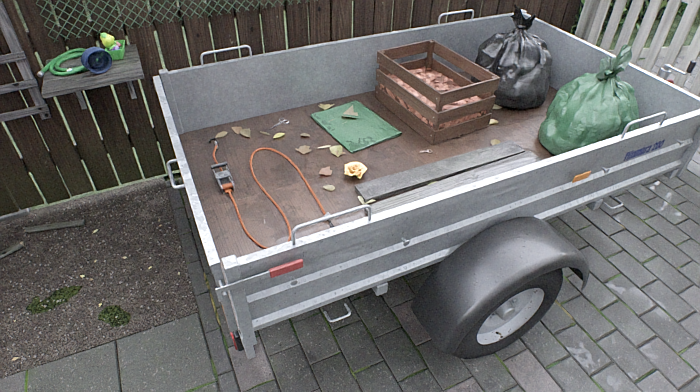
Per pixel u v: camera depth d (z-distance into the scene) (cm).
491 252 144.6
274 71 212.4
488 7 288.4
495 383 172.0
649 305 199.4
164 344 183.0
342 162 194.6
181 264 216.1
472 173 186.2
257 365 177.0
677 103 189.5
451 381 172.7
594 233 234.3
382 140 206.5
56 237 228.5
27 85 197.7
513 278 137.6
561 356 180.5
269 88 216.7
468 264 145.5
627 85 186.9
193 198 130.1
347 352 181.8
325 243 120.6
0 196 226.0
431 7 271.0
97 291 203.0
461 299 142.2
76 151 230.7
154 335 186.1
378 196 175.4
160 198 252.2
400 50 226.5
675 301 200.9
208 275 210.9
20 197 231.2
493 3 288.1
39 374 171.2
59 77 185.0
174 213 242.6
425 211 131.2
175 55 223.2
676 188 264.5
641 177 185.0
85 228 233.8
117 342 183.1
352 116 222.2
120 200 250.8
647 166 183.3
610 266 217.0
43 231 231.5
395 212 126.8
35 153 221.4
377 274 143.8
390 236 134.6
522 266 138.5
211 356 179.8
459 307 141.8
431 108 197.3
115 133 233.8
